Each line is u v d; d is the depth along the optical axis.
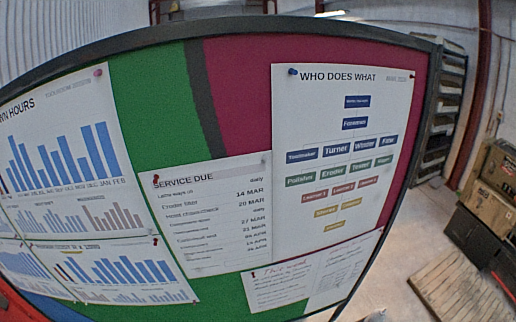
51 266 0.315
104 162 0.267
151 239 0.354
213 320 0.584
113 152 0.266
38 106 0.192
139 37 0.207
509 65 1.386
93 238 0.318
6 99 0.152
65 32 2.091
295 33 0.265
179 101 0.267
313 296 0.665
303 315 0.760
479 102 1.985
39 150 0.217
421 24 2.777
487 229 1.350
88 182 0.271
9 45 0.909
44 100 0.193
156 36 0.213
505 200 1.187
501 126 1.772
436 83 2.106
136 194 0.306
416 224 2.255
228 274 0.461
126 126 0.258
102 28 3.481
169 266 0.400
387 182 0.462
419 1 2.588
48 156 0.228
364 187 0.441
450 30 2.236
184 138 0.291
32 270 0.301
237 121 0.302
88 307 0.424
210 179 0.331
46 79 0.179
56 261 0.314
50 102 0.199
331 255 0.539
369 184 0.442
